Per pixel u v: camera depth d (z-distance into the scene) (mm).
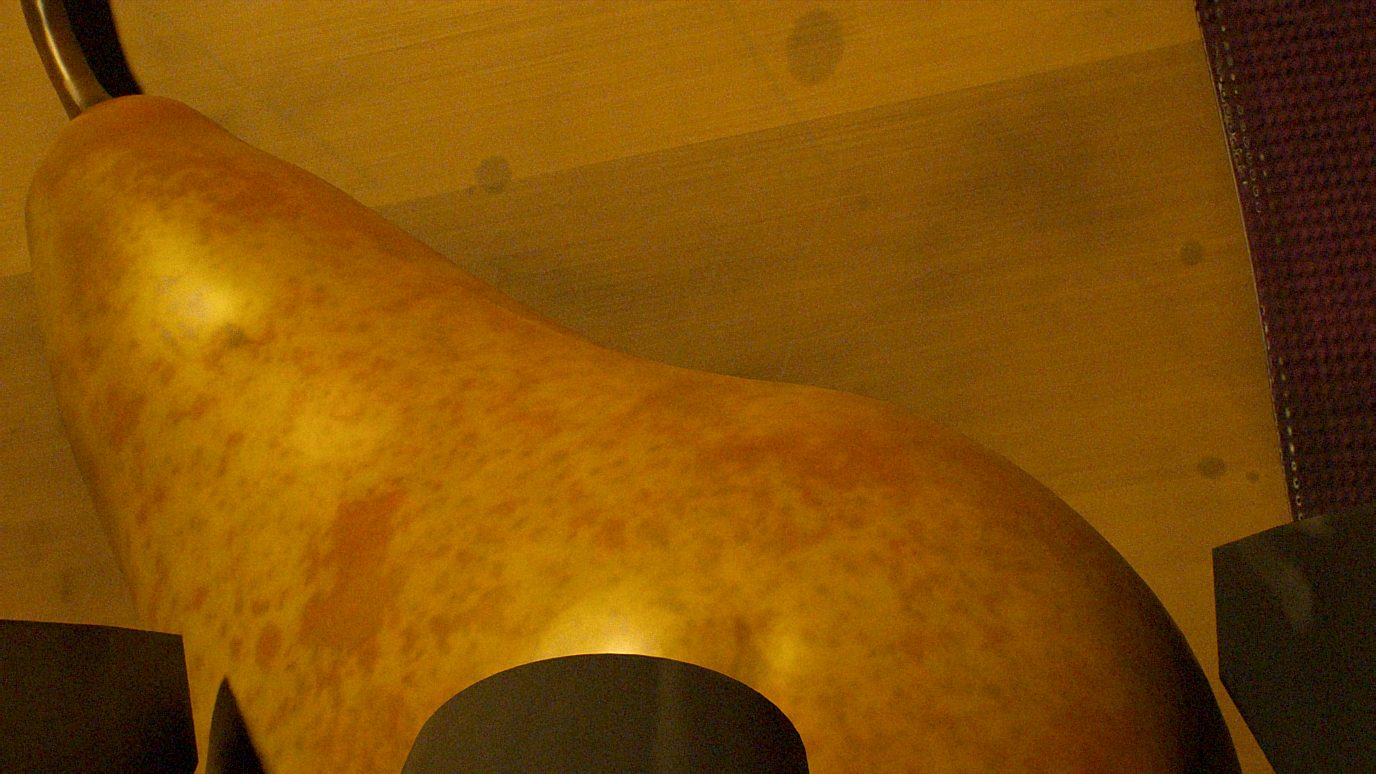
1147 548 172
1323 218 170
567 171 188
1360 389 168
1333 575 110
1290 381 169
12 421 198
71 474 195
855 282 181
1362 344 168
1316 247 170
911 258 180
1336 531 109
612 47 189
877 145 182
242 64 197
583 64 189
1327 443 167
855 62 183
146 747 125
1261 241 171
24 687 109
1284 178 171
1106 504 173
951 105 181
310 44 196
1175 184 175
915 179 181
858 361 180
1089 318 176
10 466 197
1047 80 179
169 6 200
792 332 181
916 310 179
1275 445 171
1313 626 114
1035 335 176
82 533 194
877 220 181
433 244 190
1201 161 175
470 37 192
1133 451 173
